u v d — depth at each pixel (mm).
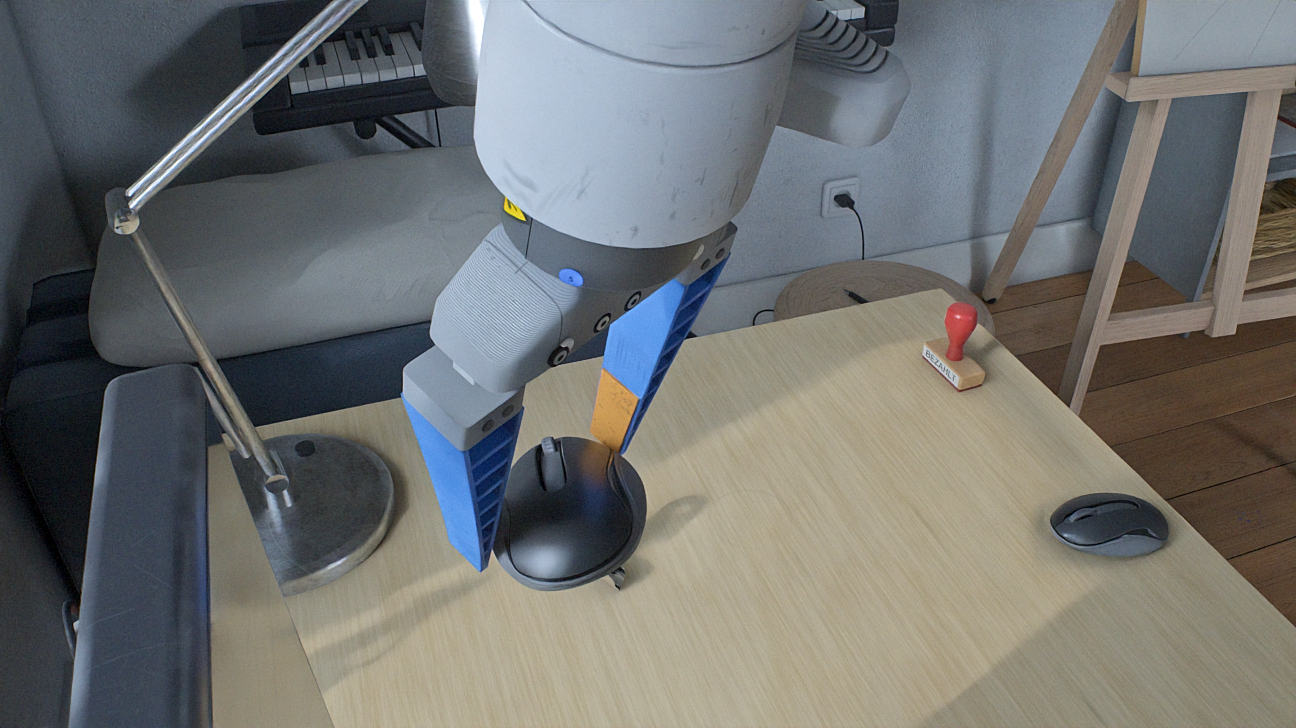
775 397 939
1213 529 1835
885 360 981
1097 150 2360
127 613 185
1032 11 2102
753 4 214
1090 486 840
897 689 688
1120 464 861
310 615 744
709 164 245
